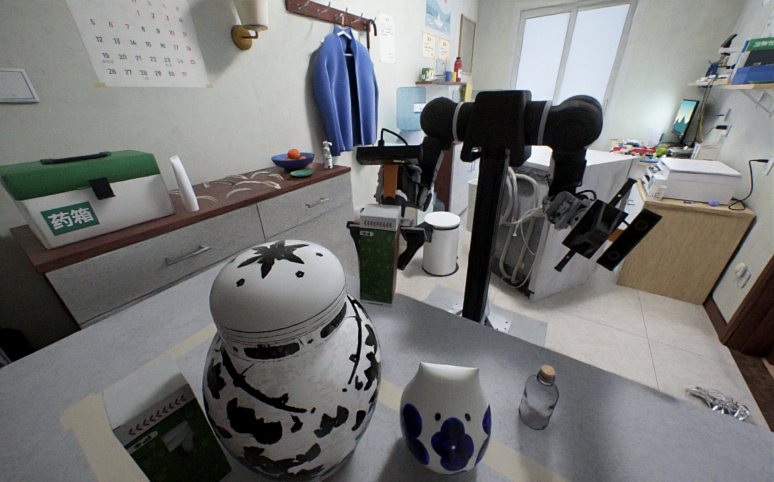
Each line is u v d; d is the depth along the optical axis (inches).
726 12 94.47
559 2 116.01
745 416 44.55
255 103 54.50
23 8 30.87
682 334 61.31
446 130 28.47
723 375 52.33
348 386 10.69
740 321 55.51
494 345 20.69
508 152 26.70
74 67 34.78
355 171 84.03
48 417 16.89
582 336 61.67
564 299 72.83
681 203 65.10
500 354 19.96
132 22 38.08
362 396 11.29
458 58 117.73
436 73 104.03
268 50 54.32
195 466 12.23
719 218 61.71
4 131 31.60
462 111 27.33
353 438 11.71
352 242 63.02
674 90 107.52
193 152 47.57
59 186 26.92
